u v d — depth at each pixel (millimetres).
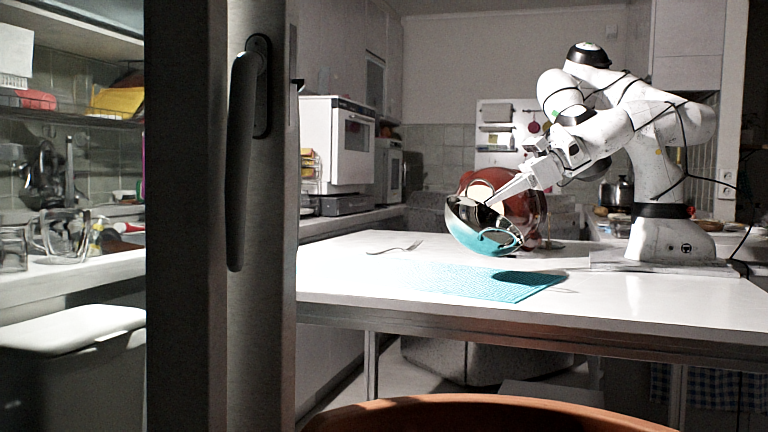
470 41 4872
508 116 4690
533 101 4754
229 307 758
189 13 677
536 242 1565
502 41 4800
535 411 718
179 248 701
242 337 756
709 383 1964
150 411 732
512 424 724
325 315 1089
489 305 990
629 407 2117
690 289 1172
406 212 3391
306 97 2777
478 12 4810
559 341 956
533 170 1288
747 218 3360
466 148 4938
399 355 3570
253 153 735
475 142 4906
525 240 1559
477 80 4876
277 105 721
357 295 1047
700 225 2404
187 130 688
